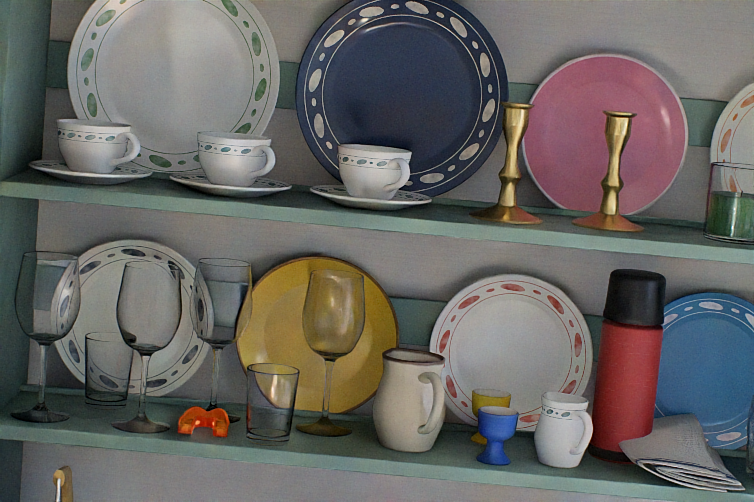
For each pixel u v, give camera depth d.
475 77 2.257
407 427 2.140
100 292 2.306
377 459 2.111
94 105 2.266
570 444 2.135
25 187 2.077
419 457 2.138
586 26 2.270
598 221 2.141
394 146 2.272
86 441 2.115
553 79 2.248
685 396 2.305
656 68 2.275
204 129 2.274
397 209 2.138
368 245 2.314
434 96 2.263
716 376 2.302
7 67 2.060
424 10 2.243
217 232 2.316
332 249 2.315
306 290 2.301
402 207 2.113
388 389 2.150
